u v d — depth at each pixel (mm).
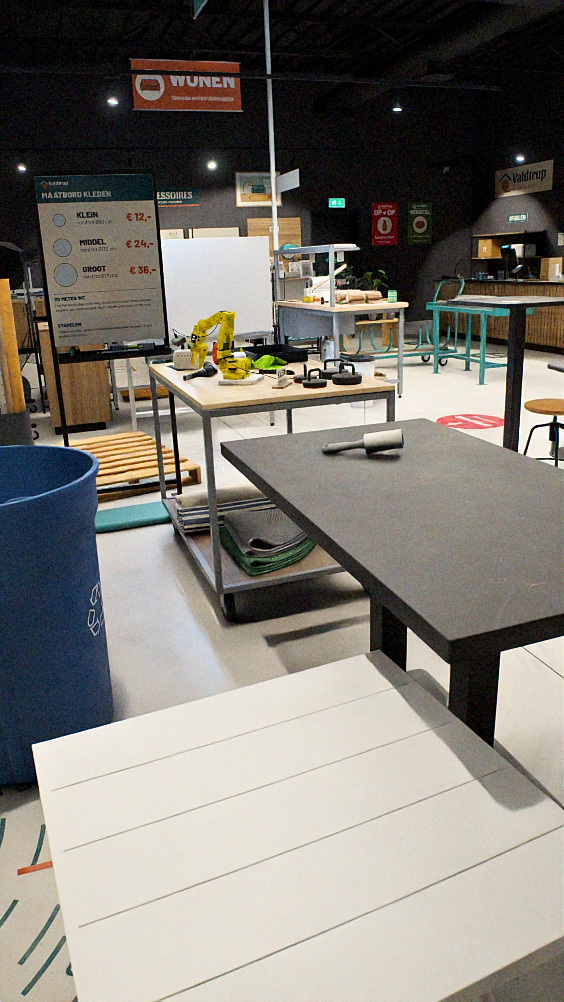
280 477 1751
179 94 7549
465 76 13204
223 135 12471
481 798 986
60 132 11617
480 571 1183
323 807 985
